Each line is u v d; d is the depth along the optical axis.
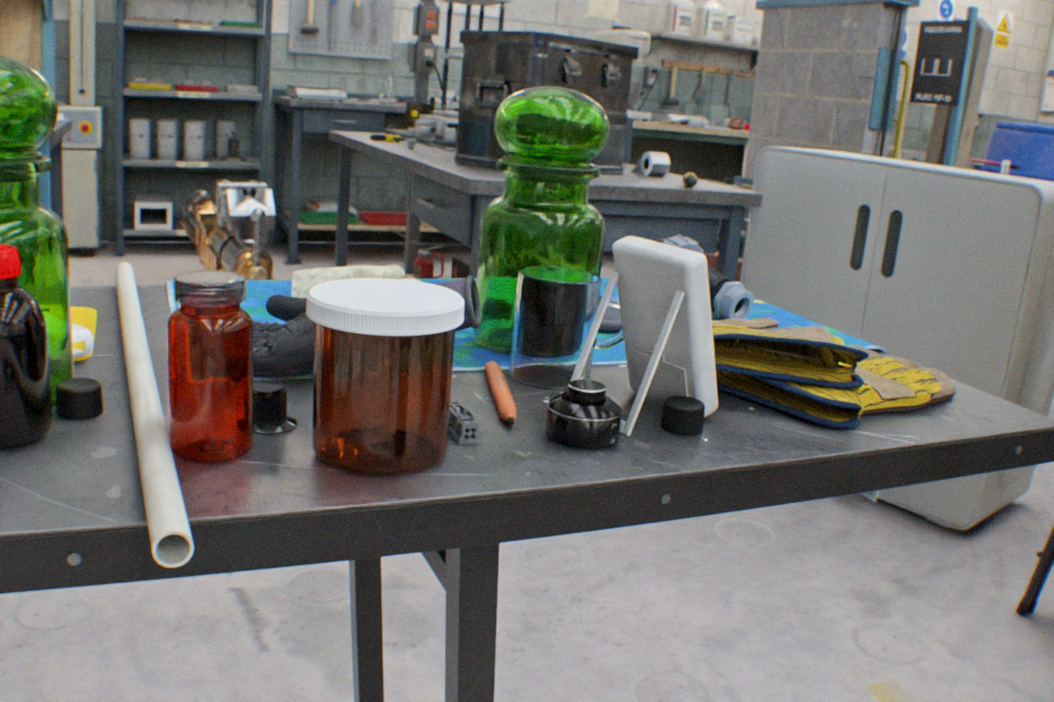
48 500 0.462
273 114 5.184
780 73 4.107
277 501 0.490
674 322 0.654
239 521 0.471
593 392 0.605
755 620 1.780
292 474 0.526
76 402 0.568
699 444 0.630
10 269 0.500
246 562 0.479
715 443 0.634
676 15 5.760
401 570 1.865
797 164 2.465
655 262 0.645
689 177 2.293
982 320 2.120
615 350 0.844
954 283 2.164
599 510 0.562
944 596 1.913
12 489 0.469
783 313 1.043
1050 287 2.124
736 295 0.973
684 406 0.643
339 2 5.132
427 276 3.594
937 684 1.593
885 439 0.668
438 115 3.299
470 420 0.603
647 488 0.572
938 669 1.640
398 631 1.649
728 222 2.385
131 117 4.892
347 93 5.301
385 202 5.580
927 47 3.424
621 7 5.808
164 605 1.646
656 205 2.284
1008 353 2.079
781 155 2.500
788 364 0.751
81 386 0.578
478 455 0.579
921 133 7.038
